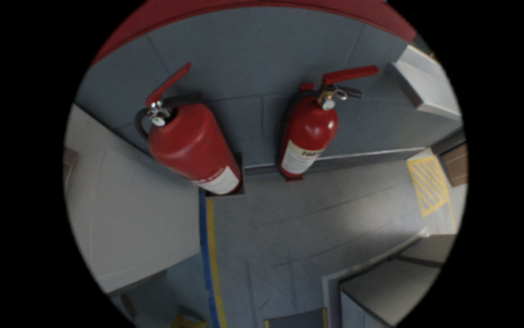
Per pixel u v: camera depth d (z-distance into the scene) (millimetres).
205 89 305
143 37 143
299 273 915
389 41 182
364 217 1065
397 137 682
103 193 275
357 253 951
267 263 949
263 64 266
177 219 694
